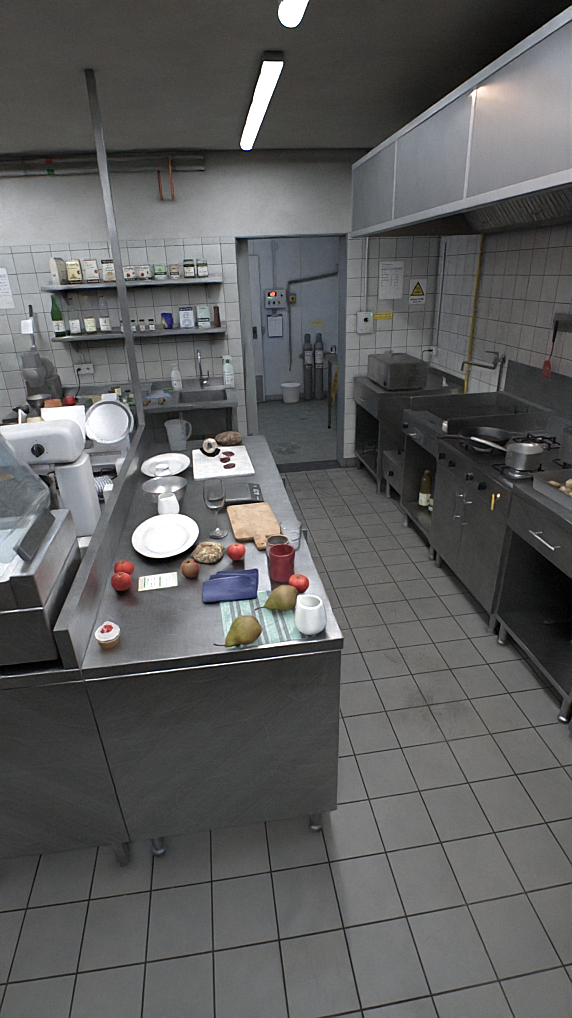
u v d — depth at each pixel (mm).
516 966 1393
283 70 2334
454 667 2490
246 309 4565
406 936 1475
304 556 1765
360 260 4262
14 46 1944
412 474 3736
